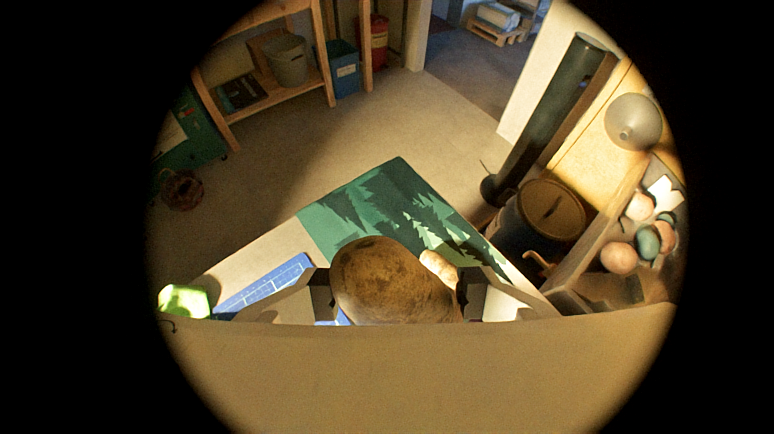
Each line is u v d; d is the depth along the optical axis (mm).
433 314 95
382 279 75
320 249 396
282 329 56
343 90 1920
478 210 1561
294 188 1507
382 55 2107
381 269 75
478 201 1596
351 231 417
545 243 844
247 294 348
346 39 2160
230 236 1313
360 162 1657
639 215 575
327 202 436
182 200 1236
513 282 401
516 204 871
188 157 1329
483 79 2338
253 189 1475
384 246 81
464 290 98
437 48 2576
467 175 1694
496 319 93
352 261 76
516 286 398
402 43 2070
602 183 832
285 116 1818
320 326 58
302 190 1505
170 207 1248
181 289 314
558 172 957
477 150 1823
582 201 939
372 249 79
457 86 2220
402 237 421
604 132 731
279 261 380
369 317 82
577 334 55
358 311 80
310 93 1980
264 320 68
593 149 793
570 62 823
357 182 464
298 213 422
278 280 363
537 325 59
